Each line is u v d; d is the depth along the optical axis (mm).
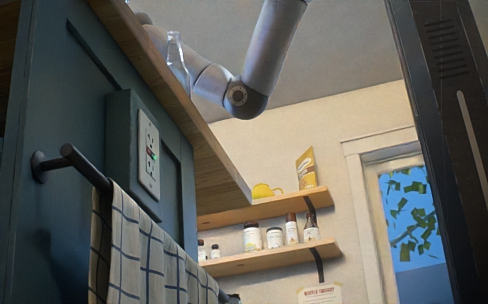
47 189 767
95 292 750
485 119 860
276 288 3565
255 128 4118
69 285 777
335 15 3484
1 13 1014
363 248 3505
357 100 3988
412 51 961
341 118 3963
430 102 905
